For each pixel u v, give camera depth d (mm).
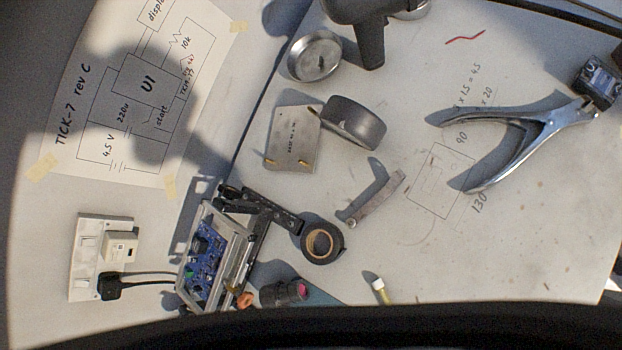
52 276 234
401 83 350
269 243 396
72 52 193
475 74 304
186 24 298
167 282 390
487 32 303
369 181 346
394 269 310
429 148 319
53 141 207
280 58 483
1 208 168
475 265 267
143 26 250
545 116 240
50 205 220
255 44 418
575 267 209
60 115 206
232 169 459
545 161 248
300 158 390
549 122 237
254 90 462
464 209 286
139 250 358
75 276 254
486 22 305
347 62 395
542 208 242
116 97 258
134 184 322
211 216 483
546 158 248
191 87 348
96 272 282
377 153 348
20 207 188
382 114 355
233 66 400
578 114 220
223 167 468
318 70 414
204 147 414
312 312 50
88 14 191
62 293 249
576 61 239
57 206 229
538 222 241
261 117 451
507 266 249
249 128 459
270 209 382
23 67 156
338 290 335
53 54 177
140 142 310
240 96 439
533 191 250
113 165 285
